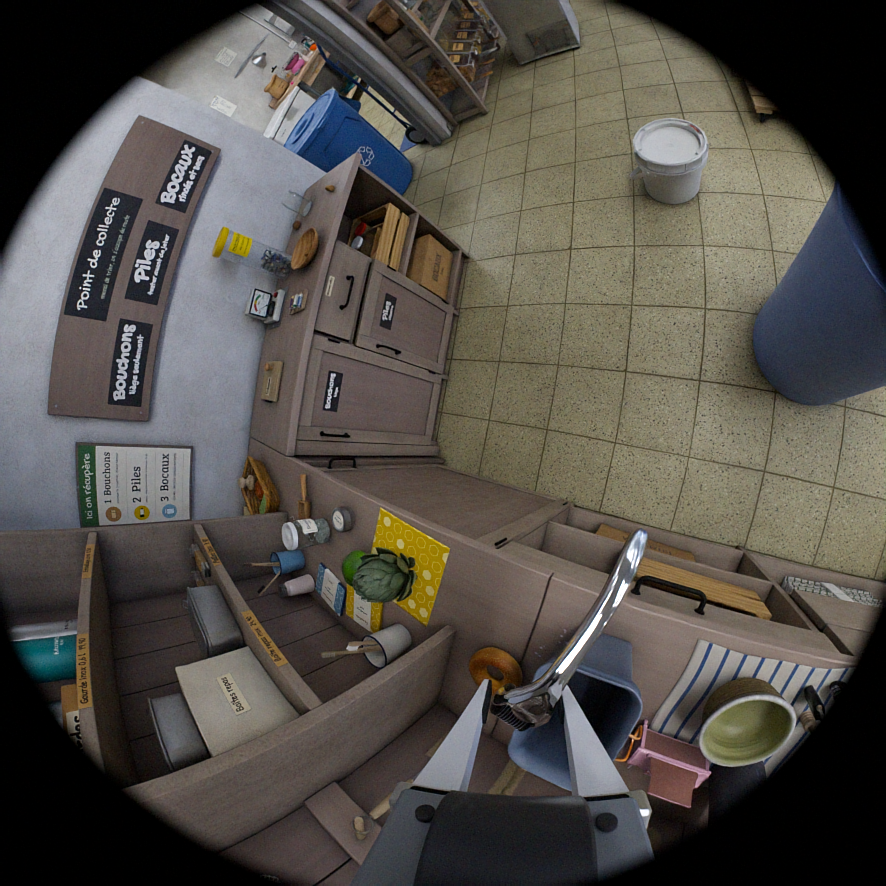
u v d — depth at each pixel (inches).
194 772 6.42
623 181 42.20
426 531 23.20
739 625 12.87
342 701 12.83
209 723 10.07
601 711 13.94
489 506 36.87
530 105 52.83
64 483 25.33
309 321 36.67
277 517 35.94
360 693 13.65
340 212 35.71
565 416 50.08
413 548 23.90
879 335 9.65
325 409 42.63
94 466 28.06
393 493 35.56
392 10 32.52
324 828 9.31
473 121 63.51
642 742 10.75
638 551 5.74
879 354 10.59
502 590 19.09
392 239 47.29
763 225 28.46
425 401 59.92
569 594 16.42
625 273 43.58
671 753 9.61
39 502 22.38
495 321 58.84
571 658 5.10
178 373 36.84
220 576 20.72
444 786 3.00
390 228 46.35
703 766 8.20
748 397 32.59
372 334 46.62
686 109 31.91
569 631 16.14
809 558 25.23
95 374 26.53
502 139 57.97
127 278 26.96
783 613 16.11
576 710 4.53
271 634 25.38
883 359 10.48
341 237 51.88
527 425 54.24
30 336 19.20
